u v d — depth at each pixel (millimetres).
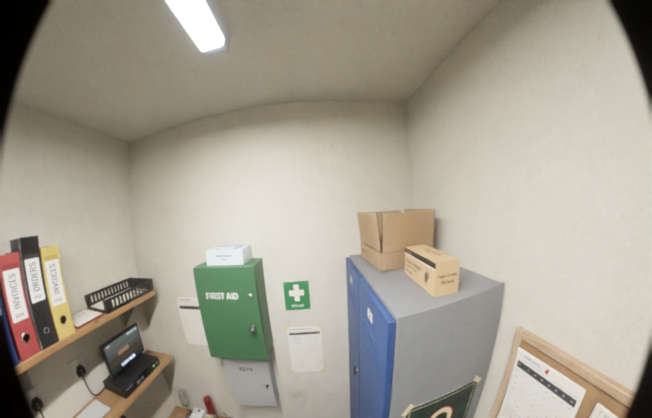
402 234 671
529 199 327
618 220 106
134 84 434
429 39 484
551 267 264
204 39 344
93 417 273
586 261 175
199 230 898
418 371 390
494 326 413
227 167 896
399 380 386
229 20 375
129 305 610
